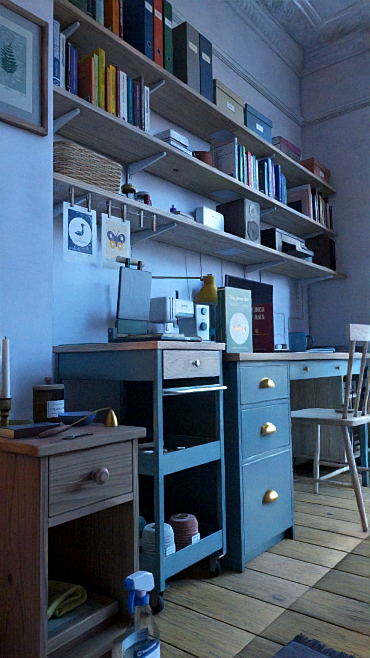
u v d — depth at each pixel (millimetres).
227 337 1731
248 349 1819
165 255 2342
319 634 1260
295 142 3598
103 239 1648
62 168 1564
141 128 1902
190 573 1636
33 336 1378
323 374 2288
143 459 1420
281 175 2857
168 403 1865
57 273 1836
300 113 3701
